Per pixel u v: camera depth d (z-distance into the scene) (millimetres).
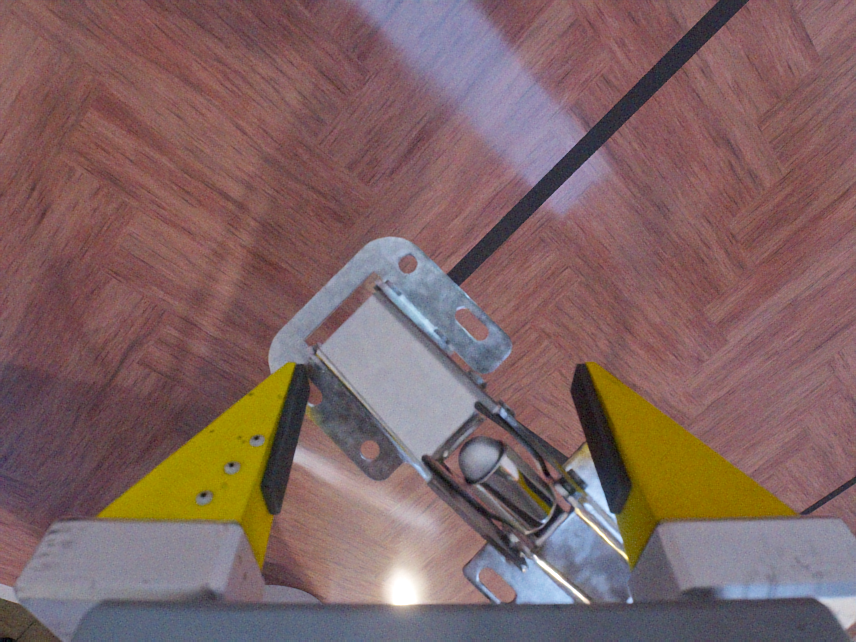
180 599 63
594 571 97
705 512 74
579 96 345
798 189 406
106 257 355
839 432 576
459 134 347
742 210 408
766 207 410
